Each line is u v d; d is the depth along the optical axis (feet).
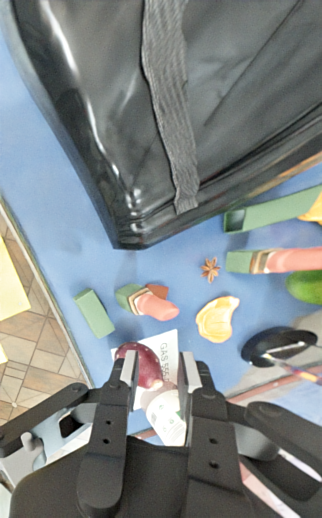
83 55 0.383
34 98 0.521
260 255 0.537
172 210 0.529
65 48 0.390
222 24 0.323
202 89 0.360
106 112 0.432
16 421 0.306
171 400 0.805
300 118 0.364
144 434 1.103
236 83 0.345
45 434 0.299
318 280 0.524
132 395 0.322
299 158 0.406
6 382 4.673
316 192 0.488
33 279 3.616
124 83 0.387
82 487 0.166
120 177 0.519
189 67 0.349
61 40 0.387
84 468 0.181
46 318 3.905
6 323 4.051
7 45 0.475
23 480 0.220
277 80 0.339
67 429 0.339
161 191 0.504
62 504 0.181
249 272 0.582
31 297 3.764
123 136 0.457
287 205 0.503
